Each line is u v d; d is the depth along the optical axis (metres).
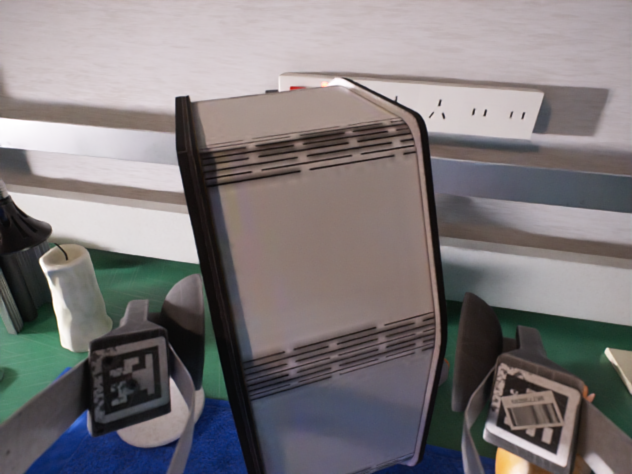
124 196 0.634
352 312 0.137
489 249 0.474
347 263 0.134
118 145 0.488
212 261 0.120
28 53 0.549
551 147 0.480
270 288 0.129
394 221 0.137
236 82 0.514
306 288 0.132
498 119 0.449
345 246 0.133
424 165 0.134
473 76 0.459
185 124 0.137
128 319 0.112
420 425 0.179
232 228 0.123
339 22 0.459
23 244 0.416
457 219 0.547
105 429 0.096
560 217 0.519
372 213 0.134
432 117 0.461
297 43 0.478
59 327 0.432
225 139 0.130
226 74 0.511
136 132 0.475
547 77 0.446
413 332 0.145
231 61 0.503
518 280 0.480
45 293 0.504
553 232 0.530
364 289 0.137
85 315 0.426
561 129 0.469
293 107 0.160
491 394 0.104
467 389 0.118
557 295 0.480
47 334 0.461
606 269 0.453
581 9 0.411
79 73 0.549
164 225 0.541
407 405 0.167
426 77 0.469
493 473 0.335
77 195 0.563
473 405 0.096
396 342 0.144
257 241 0.126
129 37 0.512
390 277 0.139
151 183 0.612
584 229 0.520
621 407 0.402
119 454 0.337
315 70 0.489
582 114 0.457
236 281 0.126
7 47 0.550
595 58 0.429
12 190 0.570
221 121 0.149
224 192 0.121
